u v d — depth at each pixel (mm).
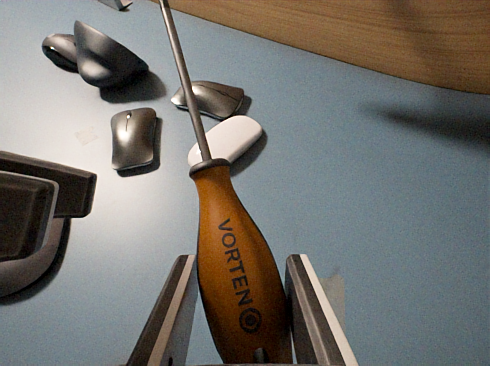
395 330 240
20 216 74
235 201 115
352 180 326
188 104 126
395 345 235
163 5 134
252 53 489
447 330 241
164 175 352
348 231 291
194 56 498
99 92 459
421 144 348
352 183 324
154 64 493
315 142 363
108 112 429
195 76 464
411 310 248
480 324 244
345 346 73
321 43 453
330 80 431
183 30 551
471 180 315
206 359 238
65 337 259
